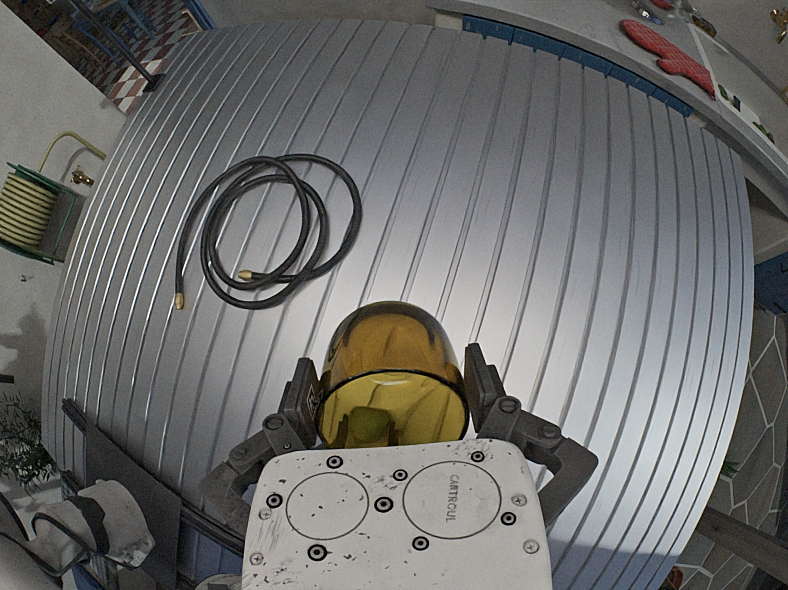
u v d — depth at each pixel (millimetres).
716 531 640
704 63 494
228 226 561
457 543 80
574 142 502
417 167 524
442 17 685
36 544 170
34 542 171
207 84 633
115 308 556
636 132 492
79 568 806
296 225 530
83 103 777
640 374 425
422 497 97
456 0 589
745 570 680
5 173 538
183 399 503
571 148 501
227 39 665
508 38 656
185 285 539
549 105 520
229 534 440
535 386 457
